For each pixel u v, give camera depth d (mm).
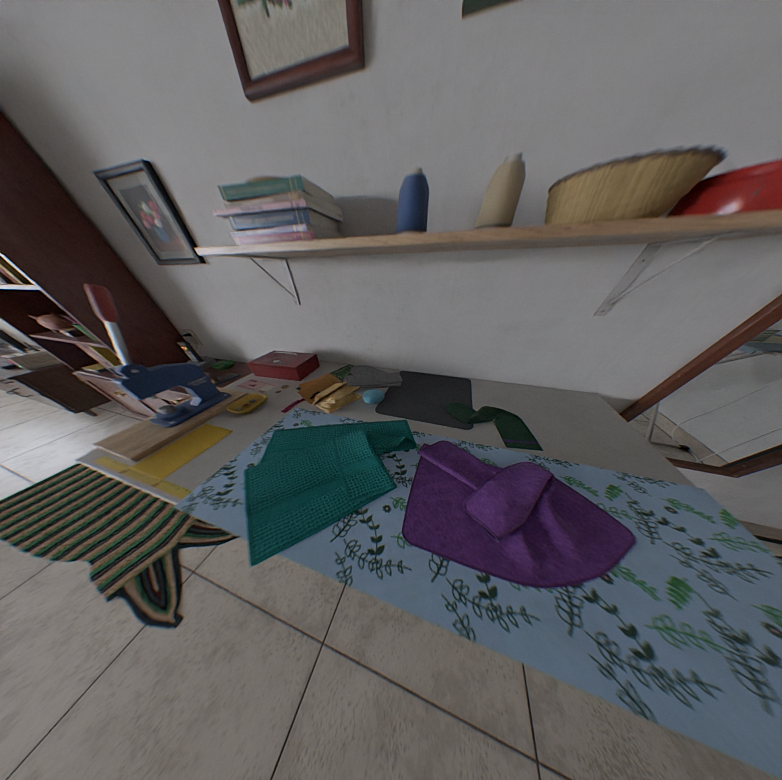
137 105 490
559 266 467
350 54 345
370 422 529
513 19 296
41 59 484
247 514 330
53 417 1636
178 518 942
